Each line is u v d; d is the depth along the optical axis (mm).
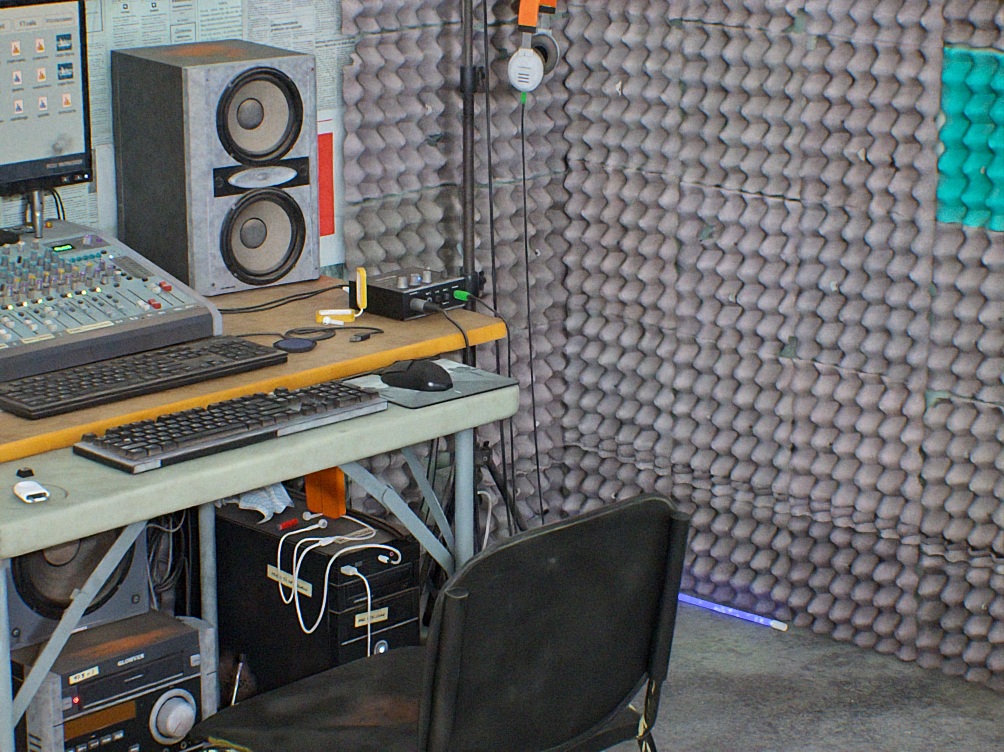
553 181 5026
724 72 4695
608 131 4906
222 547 4279
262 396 3544
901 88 4400
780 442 4733
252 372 3664
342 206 4659
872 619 4678
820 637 4746
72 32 3982
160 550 4485
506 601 2941
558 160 5013
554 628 3008
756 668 4598
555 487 5191
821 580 4738
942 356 4446
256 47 4233
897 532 4600
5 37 3896
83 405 3474
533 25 4159
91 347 3689
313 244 4197
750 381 4780
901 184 4430
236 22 4405
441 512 3847
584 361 5099
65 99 3996
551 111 4989
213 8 4362
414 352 3820
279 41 4481
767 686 4516
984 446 4420
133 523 3313
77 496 3192
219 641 4335
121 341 3726
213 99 4028
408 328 3912
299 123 4126
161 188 4136
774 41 4582
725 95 4713
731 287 4769
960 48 4336
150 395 3547
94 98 4221
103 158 4255
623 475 5037
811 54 4516
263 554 4202
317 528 4202
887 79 4427
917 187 4397
